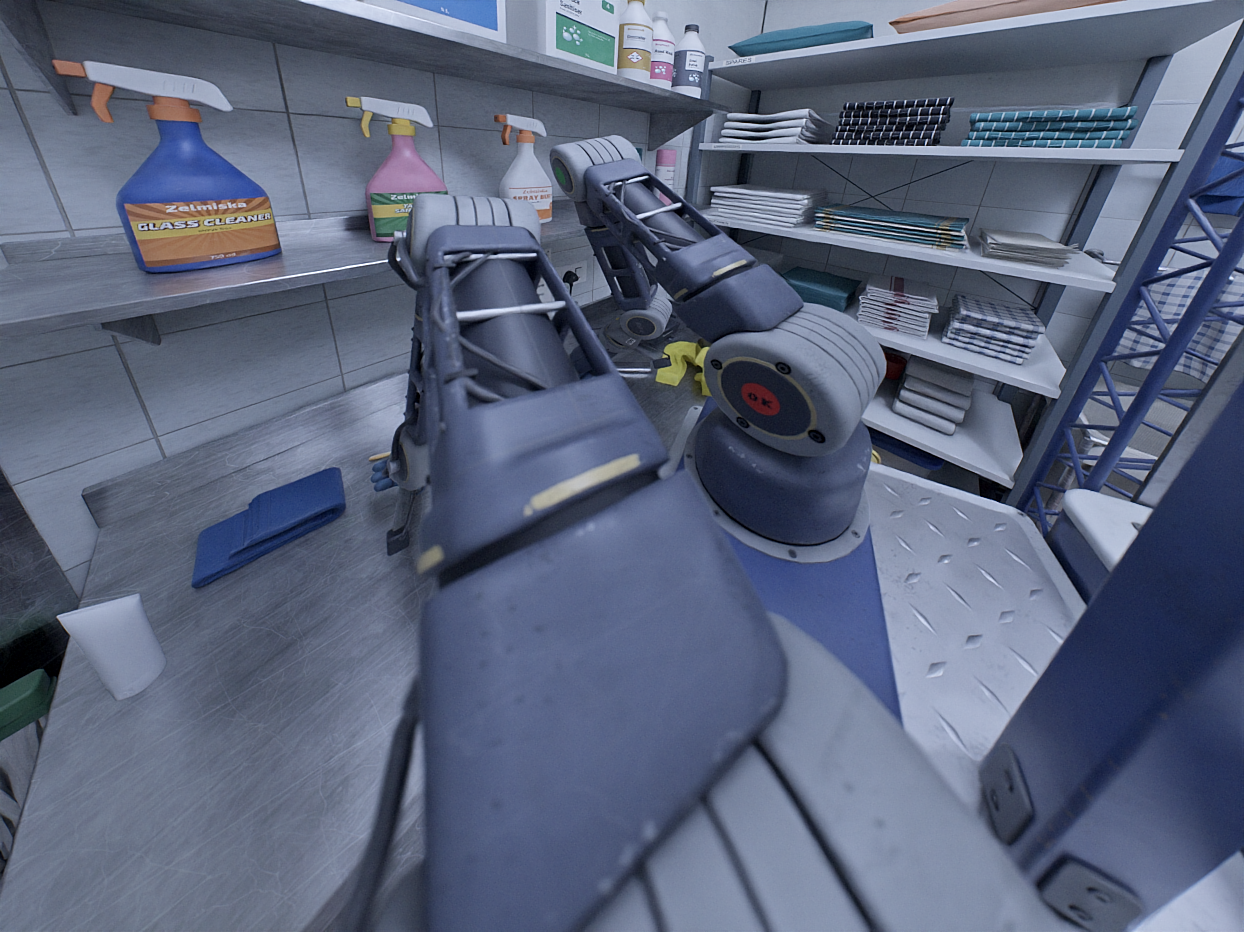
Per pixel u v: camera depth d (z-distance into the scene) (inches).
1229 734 4.49
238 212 15.69
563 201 35.78
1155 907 5.37
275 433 22.47
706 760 3.02
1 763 16.52
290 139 20.50
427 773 2.79
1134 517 11.28
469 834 2.52
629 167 16.57
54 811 10.52
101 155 16.08
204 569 16.11
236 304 20.49
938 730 7.96
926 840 2.71
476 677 3.07
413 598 15.85
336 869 9.87
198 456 20.10
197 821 10.47
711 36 49.01
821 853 2.70
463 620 3.33
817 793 2.92
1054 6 28.56
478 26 19.76
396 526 14.15
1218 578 4.45
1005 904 2.50
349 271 16.42
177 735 11.95
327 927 10.24
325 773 11.36
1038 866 6.00
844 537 10.81
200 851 10.03
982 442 39.09
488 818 2.56
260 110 19.36
